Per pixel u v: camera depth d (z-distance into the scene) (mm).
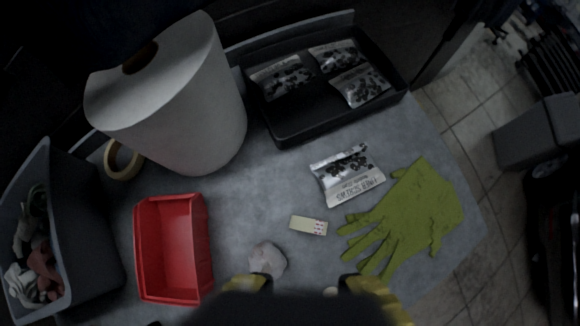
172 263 309
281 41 414
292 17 419
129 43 141
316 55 404
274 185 349
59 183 231
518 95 1464
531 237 1051
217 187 349
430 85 1441
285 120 377
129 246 319
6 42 88
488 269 1028
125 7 115
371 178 335
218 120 259
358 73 386
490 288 982
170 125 196
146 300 227
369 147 365
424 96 1409
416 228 316
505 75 1536
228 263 315
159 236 314
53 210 191
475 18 425
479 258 1060
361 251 311
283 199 343
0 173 208
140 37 146
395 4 488
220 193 347
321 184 336
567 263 464
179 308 290
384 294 79
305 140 370
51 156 227
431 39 778
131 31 135
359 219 323
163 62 183
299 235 327
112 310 278
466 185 341
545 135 745
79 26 92
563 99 581
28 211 225
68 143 347
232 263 315
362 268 304
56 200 212
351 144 367
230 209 339
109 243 300
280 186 349
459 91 1435
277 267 275
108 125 165
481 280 1011
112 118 167
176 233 323
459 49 1043
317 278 307
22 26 54
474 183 1213
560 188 666
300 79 388
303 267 312
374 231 318
